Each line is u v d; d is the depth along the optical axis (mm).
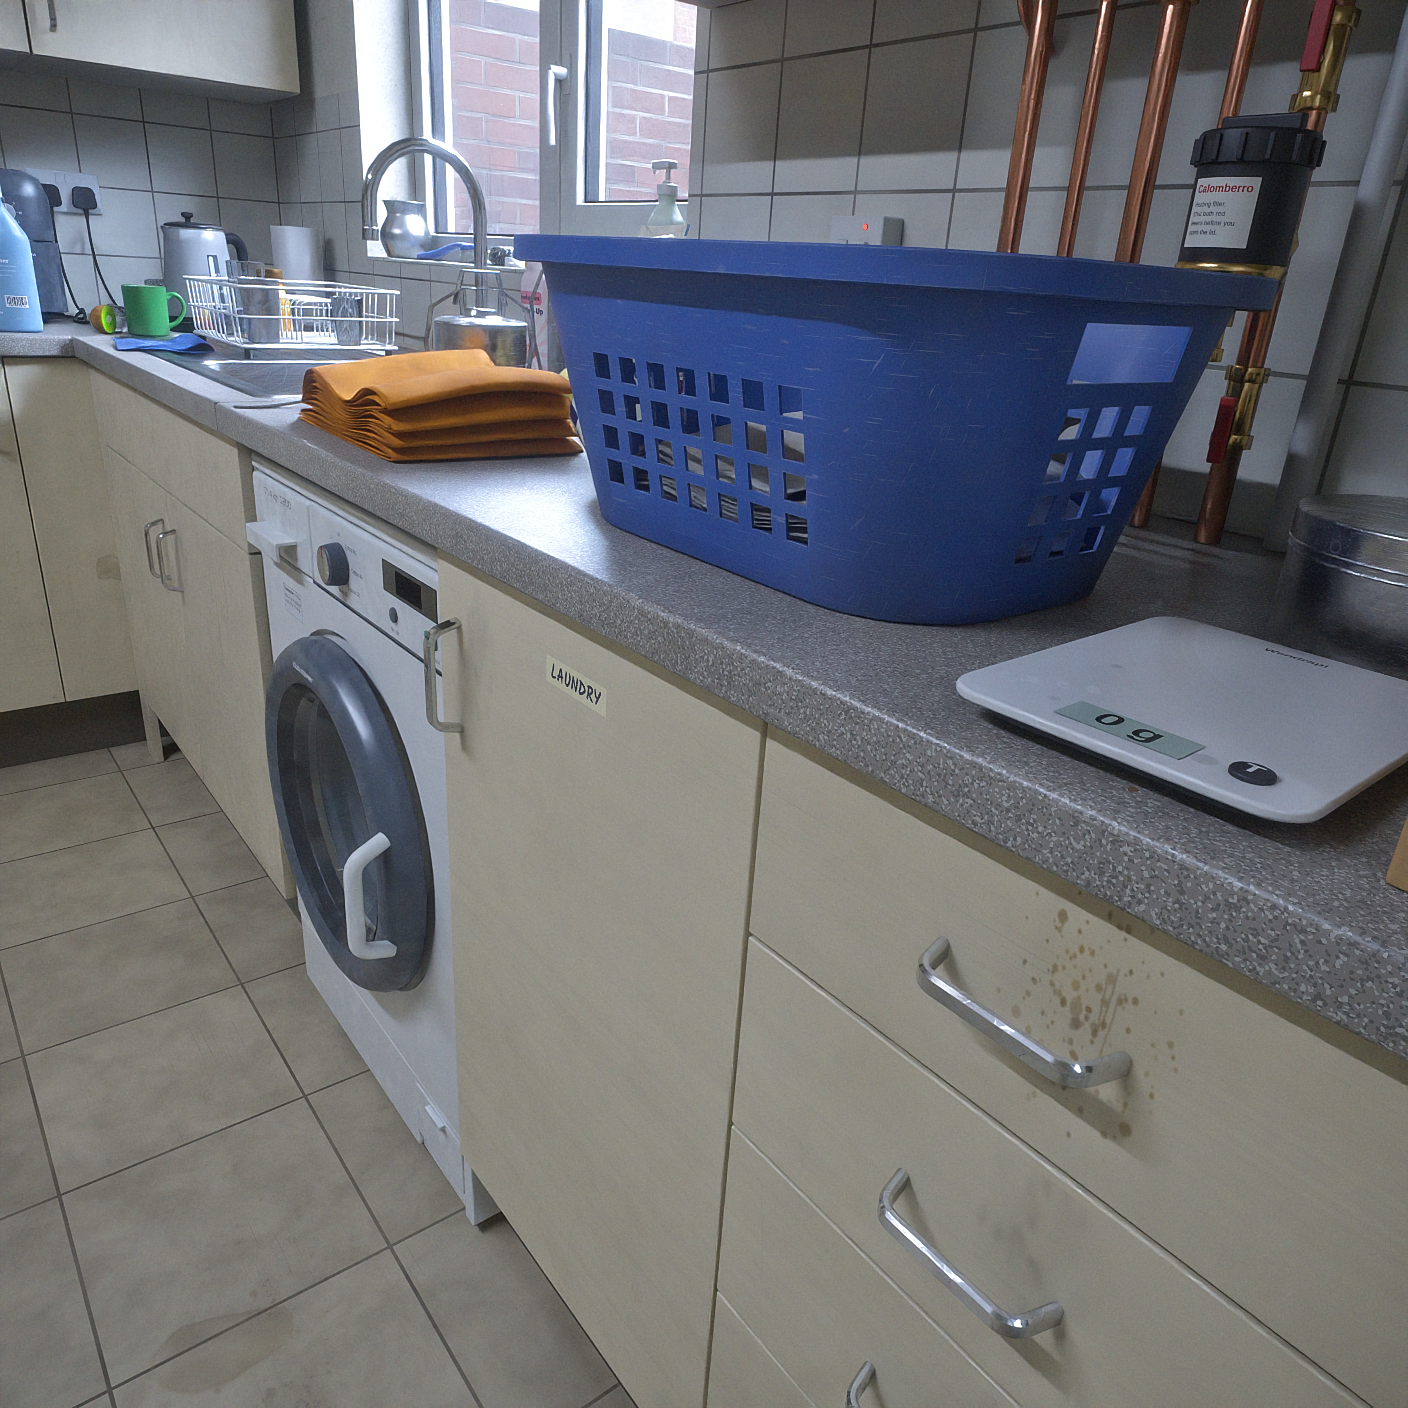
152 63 2215
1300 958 372
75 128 2426
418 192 2386
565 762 822
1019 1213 531
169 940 1781
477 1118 1137
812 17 1248
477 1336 1162
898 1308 623
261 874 1984
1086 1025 476
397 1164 1374
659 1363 895
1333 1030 388
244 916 1857
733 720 640
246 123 2630
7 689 2211
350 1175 1353
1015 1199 531
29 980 1665
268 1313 1172
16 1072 1482
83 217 2491
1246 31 813
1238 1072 421
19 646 2198
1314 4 844
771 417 634
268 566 1416
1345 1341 407
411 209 2273
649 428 742
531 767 871
